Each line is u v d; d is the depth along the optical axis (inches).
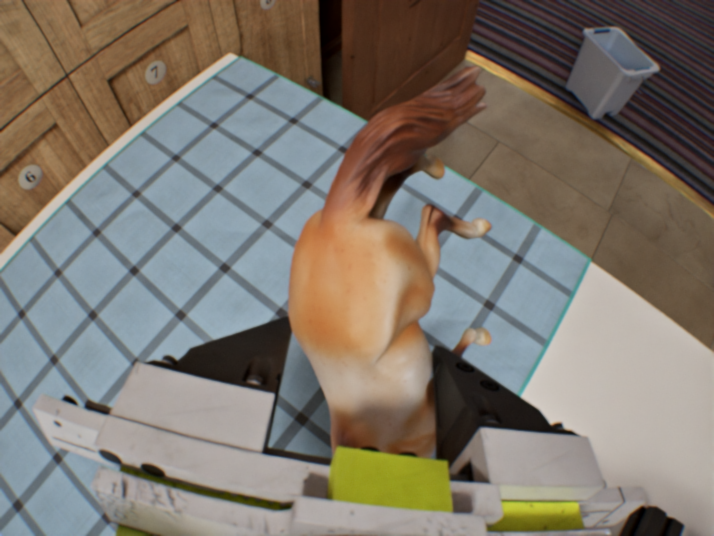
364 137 5.92
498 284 18.46
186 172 20.69
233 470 3.75
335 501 3.36
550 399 16.28
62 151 25.16
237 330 17.21
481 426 5.05
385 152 5.90
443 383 6.59
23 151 22.38
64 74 21.67
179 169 20.77
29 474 13.86
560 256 19.19
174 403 4.22
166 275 18.17
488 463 4.50
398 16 49.55
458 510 3.90
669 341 17.41
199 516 3.31
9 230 24.21
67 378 15.85
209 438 4.01
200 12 27.61
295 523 3.18
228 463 3.80
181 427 4.01
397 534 3.24
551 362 16.97
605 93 67.60
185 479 3.68
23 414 14.94
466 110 7.10
